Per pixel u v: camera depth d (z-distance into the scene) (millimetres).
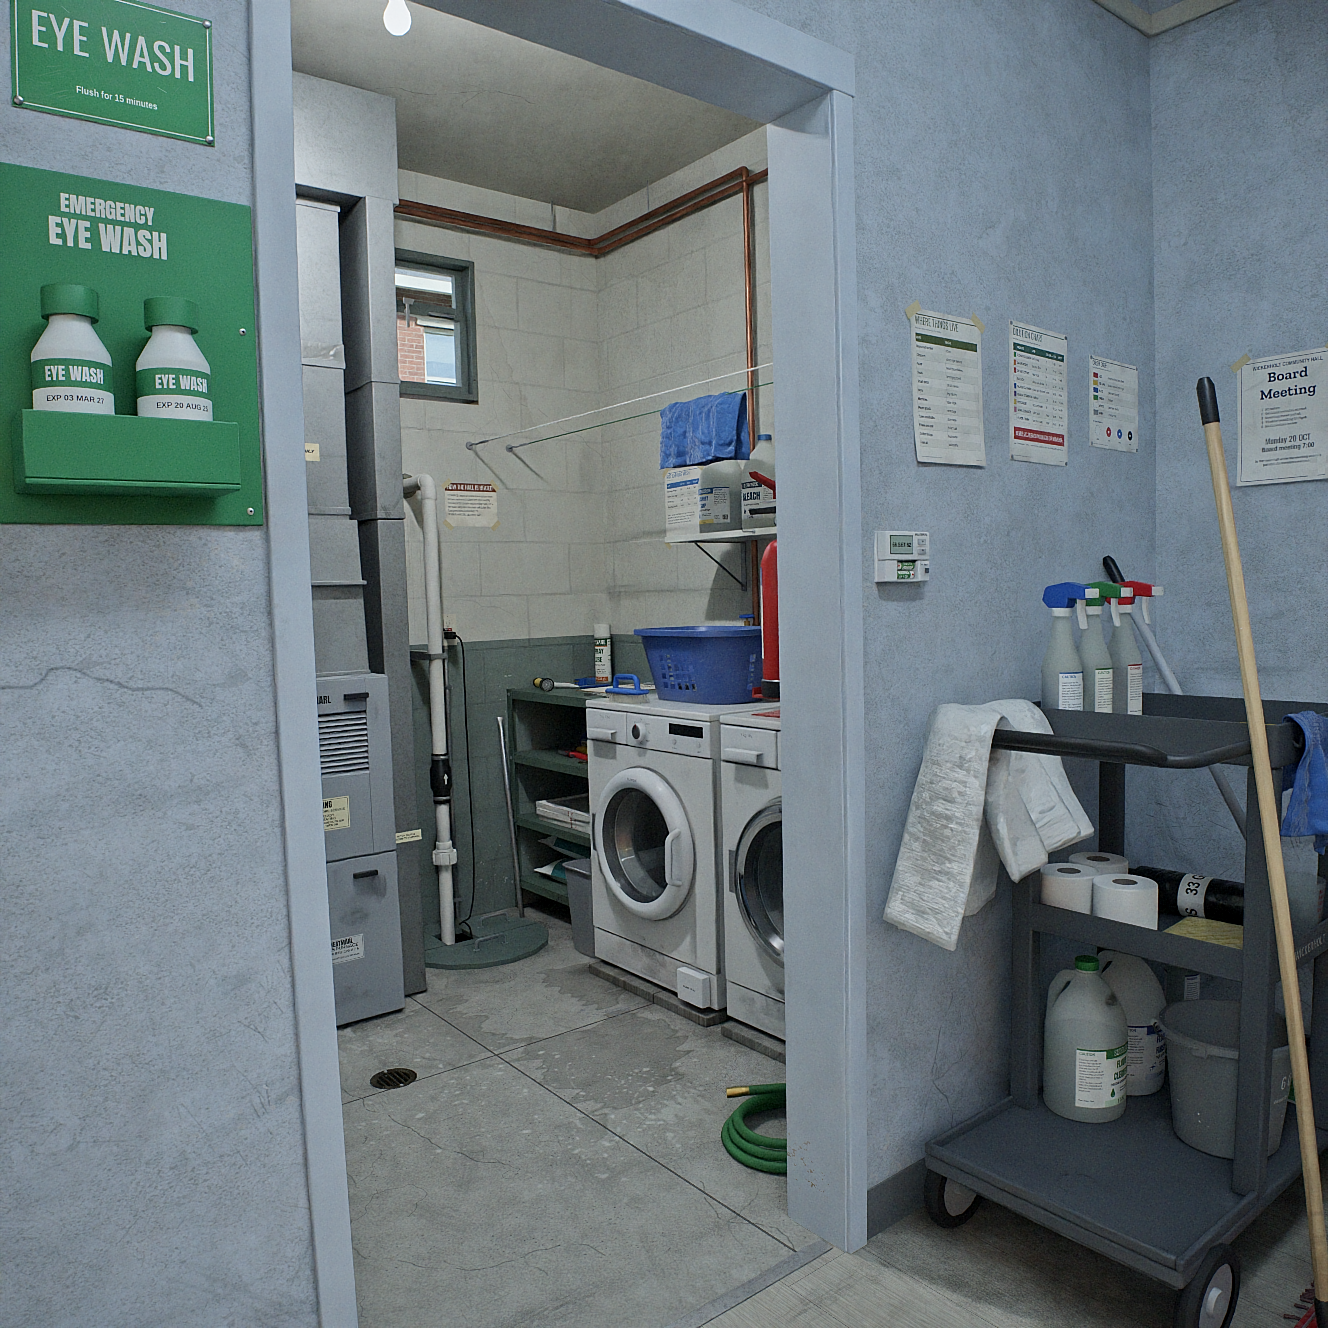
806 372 1803
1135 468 2397
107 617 1081
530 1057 2726
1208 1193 1696
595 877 3323
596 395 4212
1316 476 2174
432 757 3615
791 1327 1675
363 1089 2559
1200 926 1854
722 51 1575
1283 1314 1640
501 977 3314
